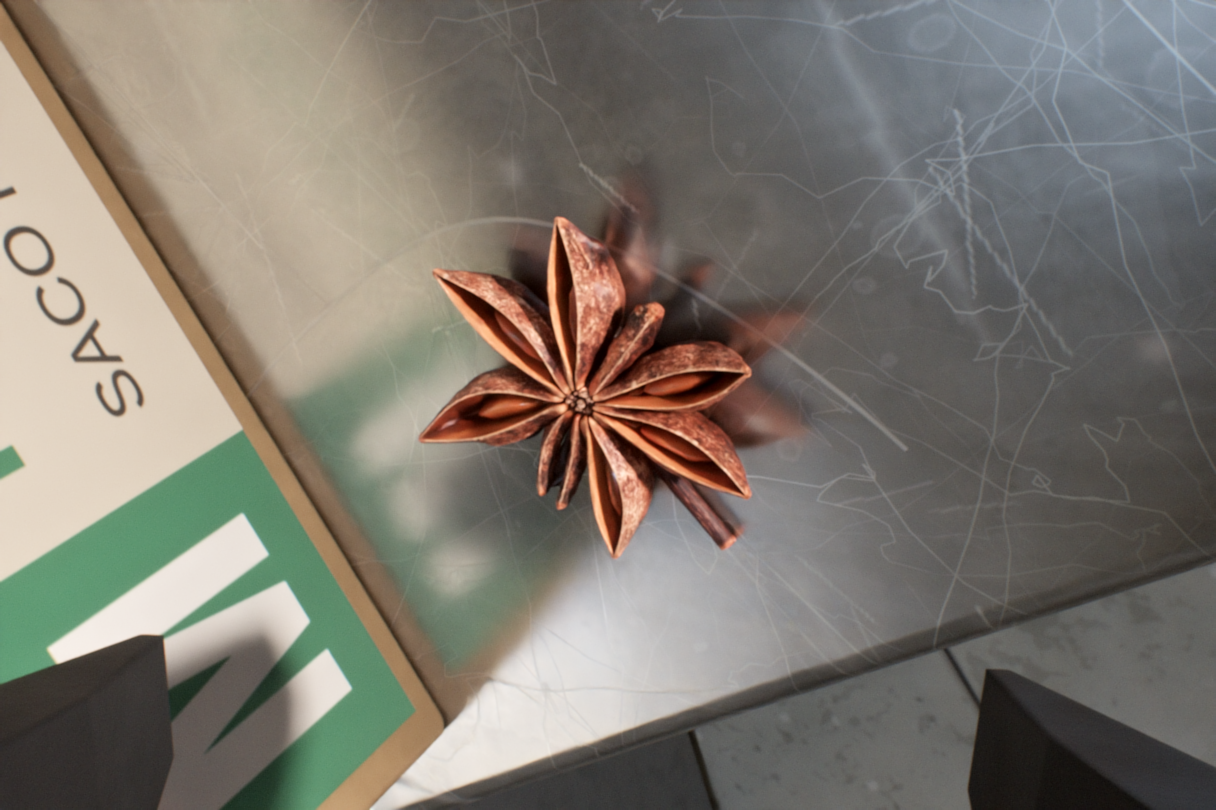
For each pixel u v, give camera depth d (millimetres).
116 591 166
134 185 184
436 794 201
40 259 173
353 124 168
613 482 164
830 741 1257
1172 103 132
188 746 166
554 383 162
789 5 143
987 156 141
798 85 146
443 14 159
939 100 141
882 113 143
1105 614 1115
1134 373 142
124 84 179
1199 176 134
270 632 179
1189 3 129
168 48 175
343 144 170
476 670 190
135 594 168
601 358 161
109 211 183
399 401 180
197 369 184
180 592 172
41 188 176
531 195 162
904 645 164
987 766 111
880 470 157
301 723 178
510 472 177
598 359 161
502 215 164
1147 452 145
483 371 173
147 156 182
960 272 146
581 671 183
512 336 162
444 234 168
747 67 147
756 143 149
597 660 181
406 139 166
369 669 188
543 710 188
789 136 148
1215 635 1086
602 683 182
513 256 166
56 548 163
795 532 164
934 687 1197
